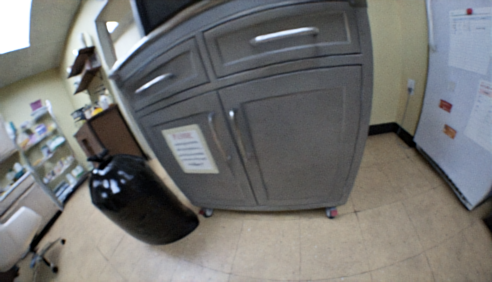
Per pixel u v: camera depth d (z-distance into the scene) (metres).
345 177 0.400
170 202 0.670
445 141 0.281
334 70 0.251
